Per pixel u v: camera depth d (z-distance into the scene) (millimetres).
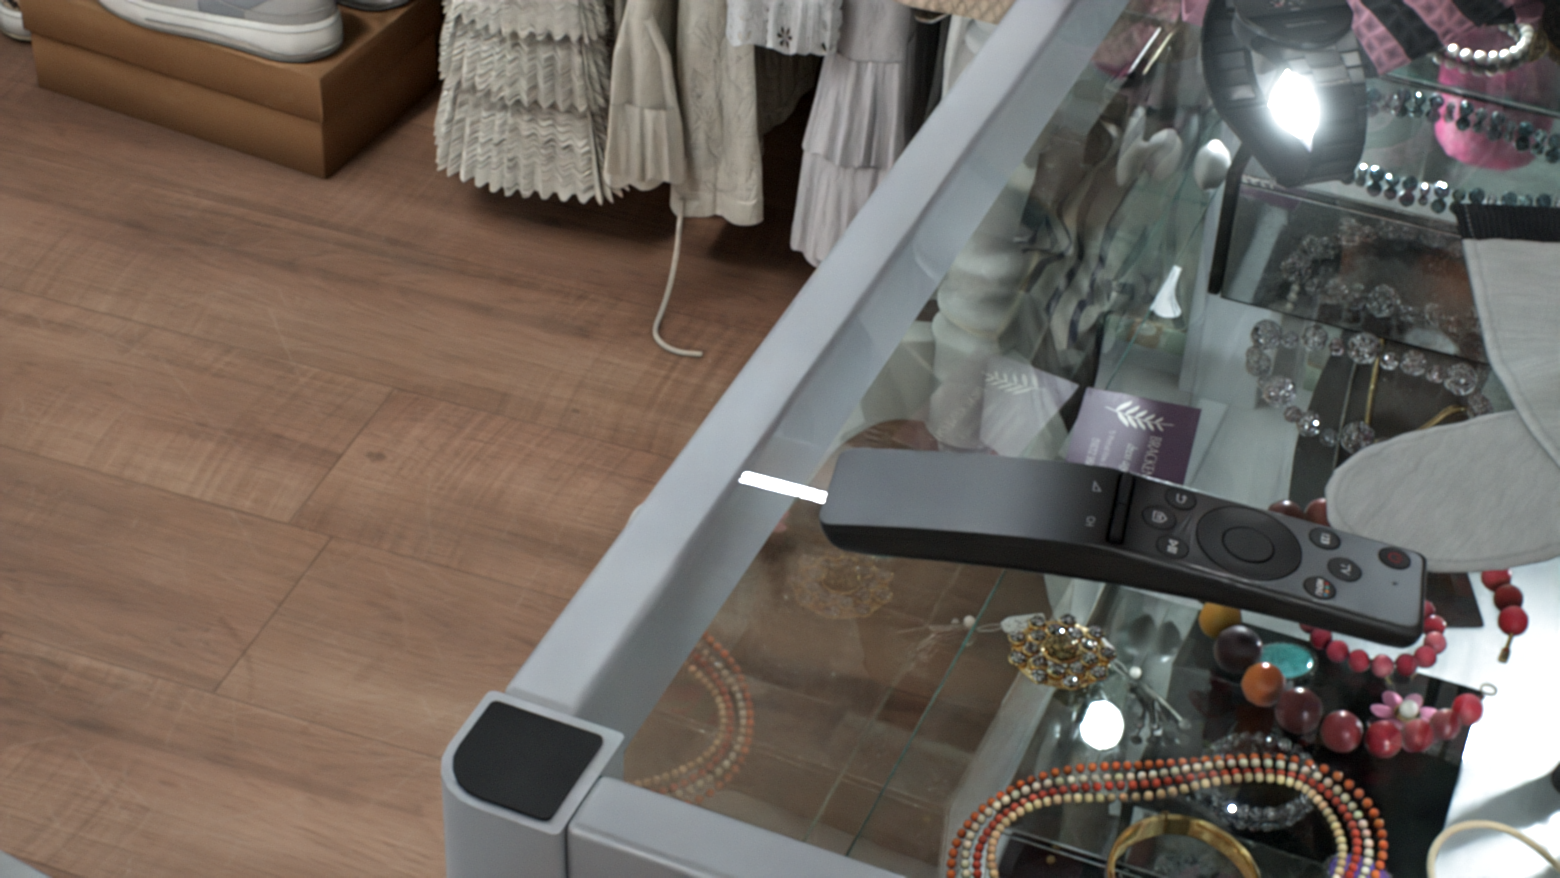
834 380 861
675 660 787
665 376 2327
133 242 2454
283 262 2438
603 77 2341
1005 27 1010
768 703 2018
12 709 1984
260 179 2542
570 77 2333
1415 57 983
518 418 2274
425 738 1976
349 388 2298
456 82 2390
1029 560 756
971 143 947
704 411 2291
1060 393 2255
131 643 2043
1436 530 788
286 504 2176
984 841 1065
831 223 2294
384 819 1912
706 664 2048
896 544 763
